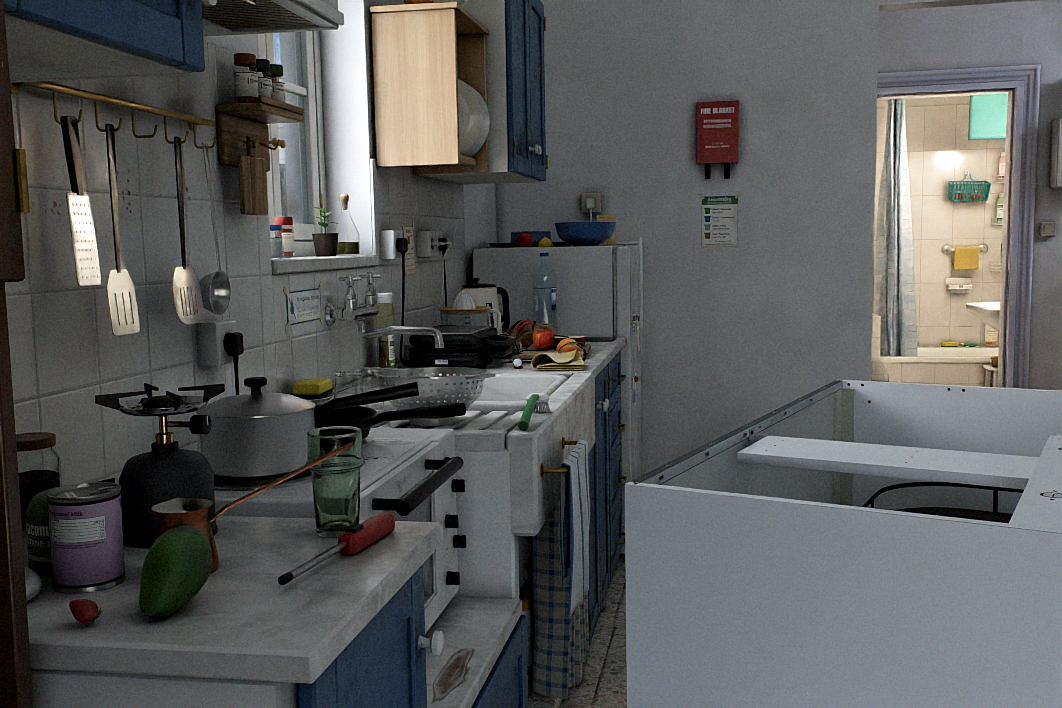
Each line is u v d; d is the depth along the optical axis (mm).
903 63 5564
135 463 1291
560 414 2280
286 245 2488
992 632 1328
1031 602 1302
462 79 3275
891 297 6742
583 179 4521
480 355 3020
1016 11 5441
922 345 7372
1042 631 1299
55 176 1563
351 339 2788
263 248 2257
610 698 2872
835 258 4367
